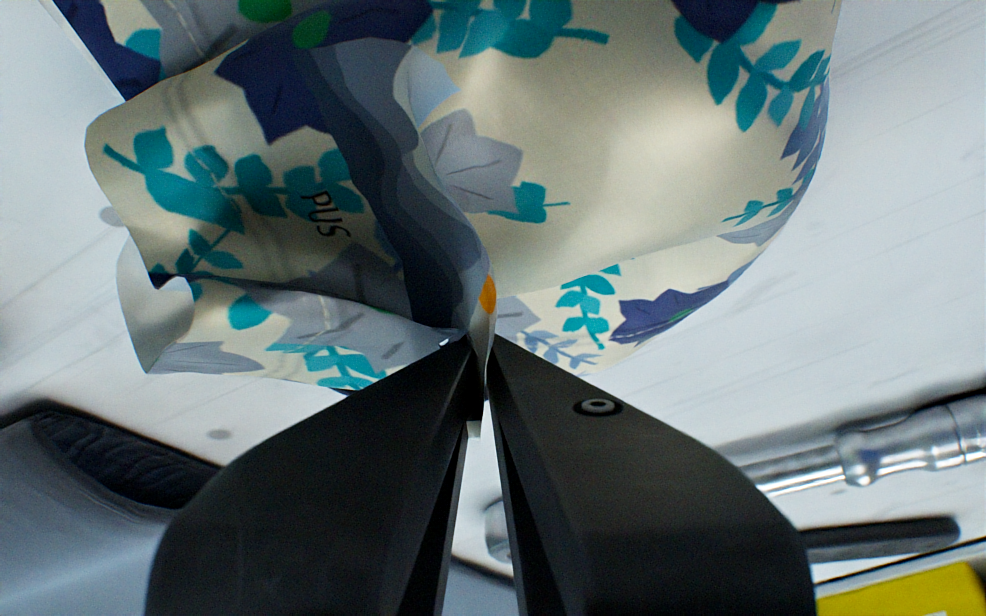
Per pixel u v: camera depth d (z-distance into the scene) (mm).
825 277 264
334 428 98
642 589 70
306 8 135
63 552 305
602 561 71
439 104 131
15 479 278
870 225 243
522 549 114
